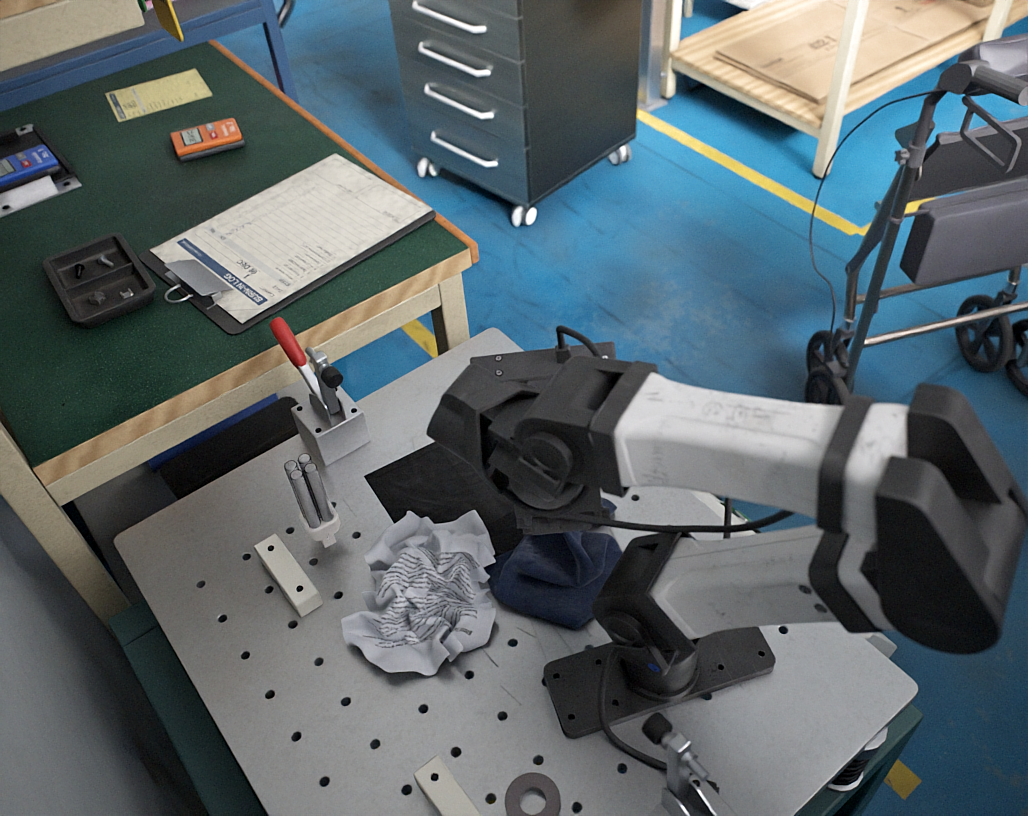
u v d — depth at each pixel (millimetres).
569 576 851
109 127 1362
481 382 653
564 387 597
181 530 930
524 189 2472
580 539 871
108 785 783
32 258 1144
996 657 1628
